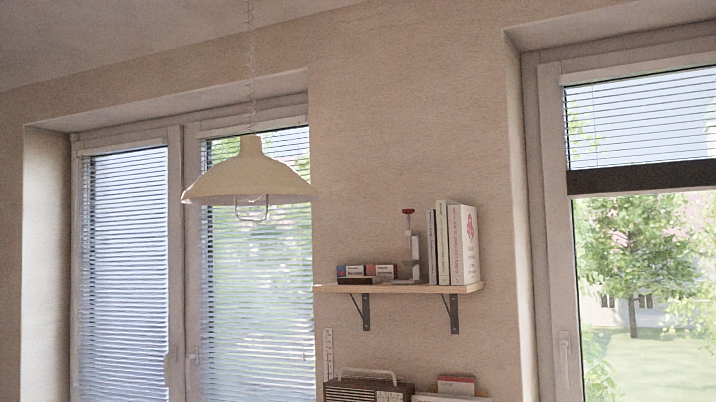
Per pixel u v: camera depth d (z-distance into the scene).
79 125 2.601
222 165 1.493
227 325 2.230
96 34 2.183
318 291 1.634
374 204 1.756
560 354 1.637
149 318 2.409
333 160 1.830
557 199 1.718
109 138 2.615
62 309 2.673
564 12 1.532
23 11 1.958
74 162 2.715
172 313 2.384
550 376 1.722
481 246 1.599
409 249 1.696
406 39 1.738
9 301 2.538
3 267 2.571
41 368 2.563
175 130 2.433
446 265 1.469
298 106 2.157
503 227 1.574
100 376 2.519
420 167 1.694
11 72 2.567
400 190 1.719
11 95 2.615
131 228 2.506
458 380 1.585
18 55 2.382
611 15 1.527
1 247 2.586
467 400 1.510
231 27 2.045
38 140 2.621
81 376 2.596
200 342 2.308
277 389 2.096
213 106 2.341
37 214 2.593
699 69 1.550
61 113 2.449
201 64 2.105
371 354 1.732
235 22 2.030
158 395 2.373
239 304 2.214
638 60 1.639
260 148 1.583
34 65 2.489
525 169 1.767
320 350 1.813
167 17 2.047
